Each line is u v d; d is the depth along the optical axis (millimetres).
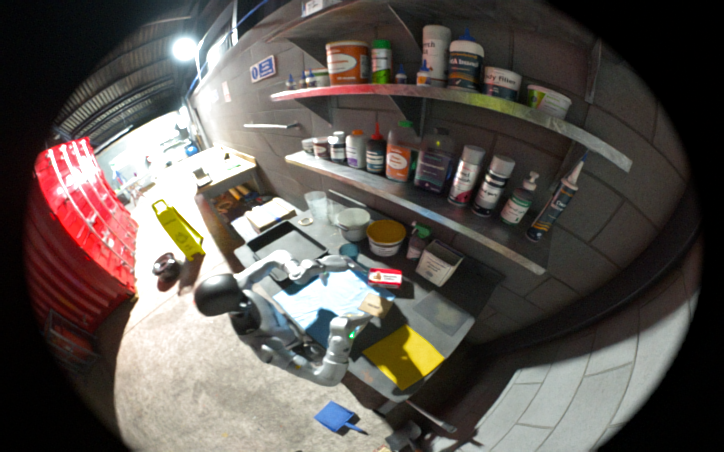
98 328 955
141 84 1720
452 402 903
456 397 935
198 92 1923
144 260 1993
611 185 256
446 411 833
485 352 1025
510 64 242
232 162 2069
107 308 1116
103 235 1249
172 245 2222
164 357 1082
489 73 253
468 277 845
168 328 1333
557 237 488
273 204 1629
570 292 527
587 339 377
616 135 161
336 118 804
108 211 1485
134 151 3984
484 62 284
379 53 370
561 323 522
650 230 174
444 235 874
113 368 657
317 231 1083
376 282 791
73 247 582
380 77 446
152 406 573
